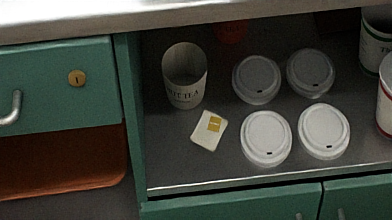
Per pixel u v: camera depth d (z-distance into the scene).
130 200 1.074
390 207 1.048
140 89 0.995
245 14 0.729
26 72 0.752
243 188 1.410
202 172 0.991
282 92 1.071
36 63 0.744
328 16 1.142
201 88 1.037
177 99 1.040
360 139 1.015
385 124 0.989
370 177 1.003
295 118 1.041
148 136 1.031
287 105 1.056
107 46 0.737
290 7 0.729
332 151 0.993
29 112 0.800
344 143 1.000
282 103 1.058
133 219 1.054
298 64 1.084
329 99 1.060
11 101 0.783
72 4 0.716
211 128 1.015
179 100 1.040
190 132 1.032
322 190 1.011
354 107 1.049
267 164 0.989
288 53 1.116
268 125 1.018
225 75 1.094
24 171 1.106
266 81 1.067
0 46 0.733
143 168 0.937
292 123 1.036
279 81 1.071
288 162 0.996
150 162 1.004
